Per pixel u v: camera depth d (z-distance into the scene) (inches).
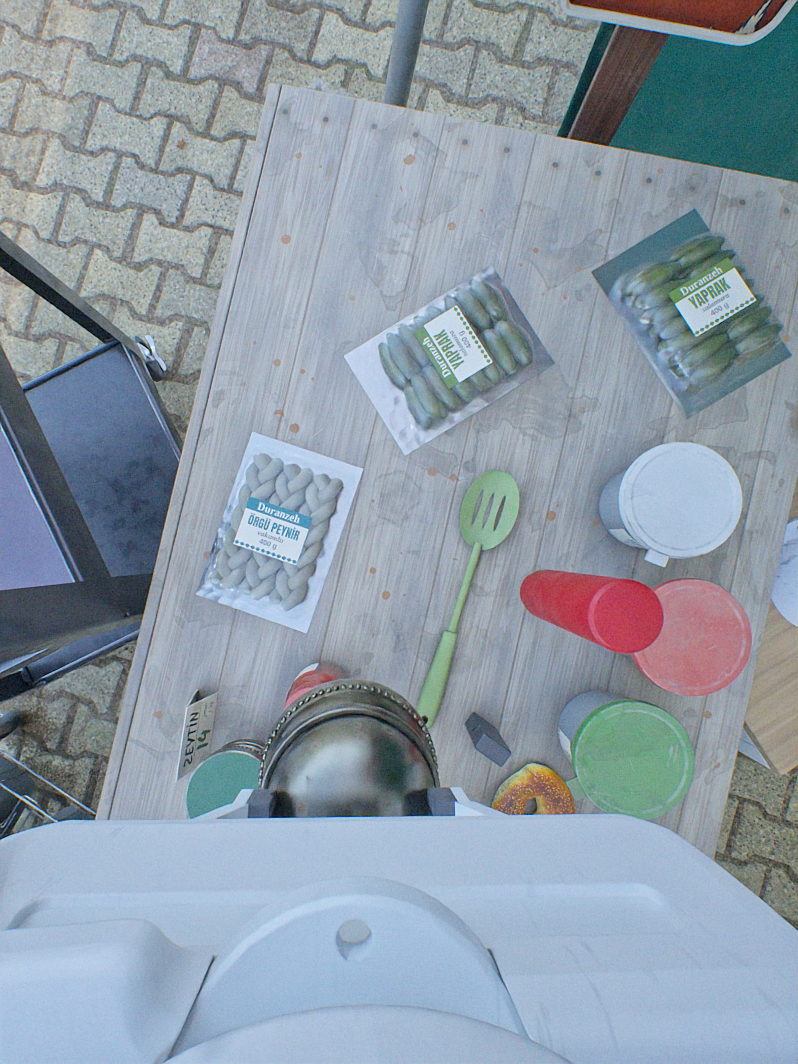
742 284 18.66
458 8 45.57
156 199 46.25
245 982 2.75
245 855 4.30
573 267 20.23
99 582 19.14
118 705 45.35
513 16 45.36
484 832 4.81
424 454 20.28
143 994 2.50
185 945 3.13
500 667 19.97
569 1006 2.68
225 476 20.56
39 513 18.79
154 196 46.26
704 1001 2.73
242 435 20.57
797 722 22.01
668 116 26.43
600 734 16.91
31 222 46.64
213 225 46.11
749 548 19.71
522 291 20.28
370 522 20.29
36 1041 2.38
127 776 20.42
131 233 46.33
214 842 4.54
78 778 45.25
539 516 20.05
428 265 20.45
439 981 2.81
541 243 20.30
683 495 16.99
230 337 20.69
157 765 20.39
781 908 42.70
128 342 37.73
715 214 20.06
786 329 19.86
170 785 20.35
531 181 20.37
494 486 19.80
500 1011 2.79
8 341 46.50
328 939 2.82
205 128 46.30
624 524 17.33
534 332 20.19
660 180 20.18
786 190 19.98
